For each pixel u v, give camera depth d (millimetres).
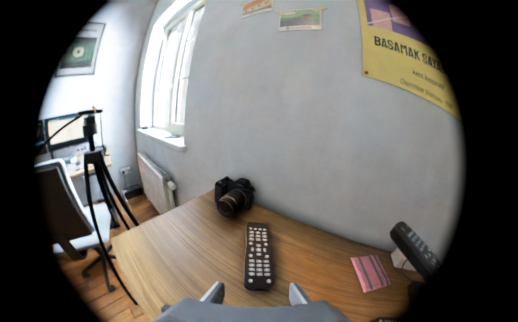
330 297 164
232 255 275
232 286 199
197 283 189
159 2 655
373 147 261
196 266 227
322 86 297
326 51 254
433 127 130
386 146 238
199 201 458
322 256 278
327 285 194
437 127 120
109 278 401
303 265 256
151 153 1085
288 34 288
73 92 474
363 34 171
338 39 220
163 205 932
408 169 205
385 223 262
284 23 275
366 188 291
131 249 204
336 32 213
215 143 559
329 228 376
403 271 149
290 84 343
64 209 183
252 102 424
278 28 292
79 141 649
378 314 81
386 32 125
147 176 1045
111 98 945
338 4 160
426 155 160
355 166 301
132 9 503
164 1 592
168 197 860
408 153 199
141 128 1203
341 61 243
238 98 448
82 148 748
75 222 228
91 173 558
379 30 135
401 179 222
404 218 219
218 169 586
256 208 471
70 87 415
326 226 381
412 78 135
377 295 126
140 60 1035
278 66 343
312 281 211
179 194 892
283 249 306
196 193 744
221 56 436
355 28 176
